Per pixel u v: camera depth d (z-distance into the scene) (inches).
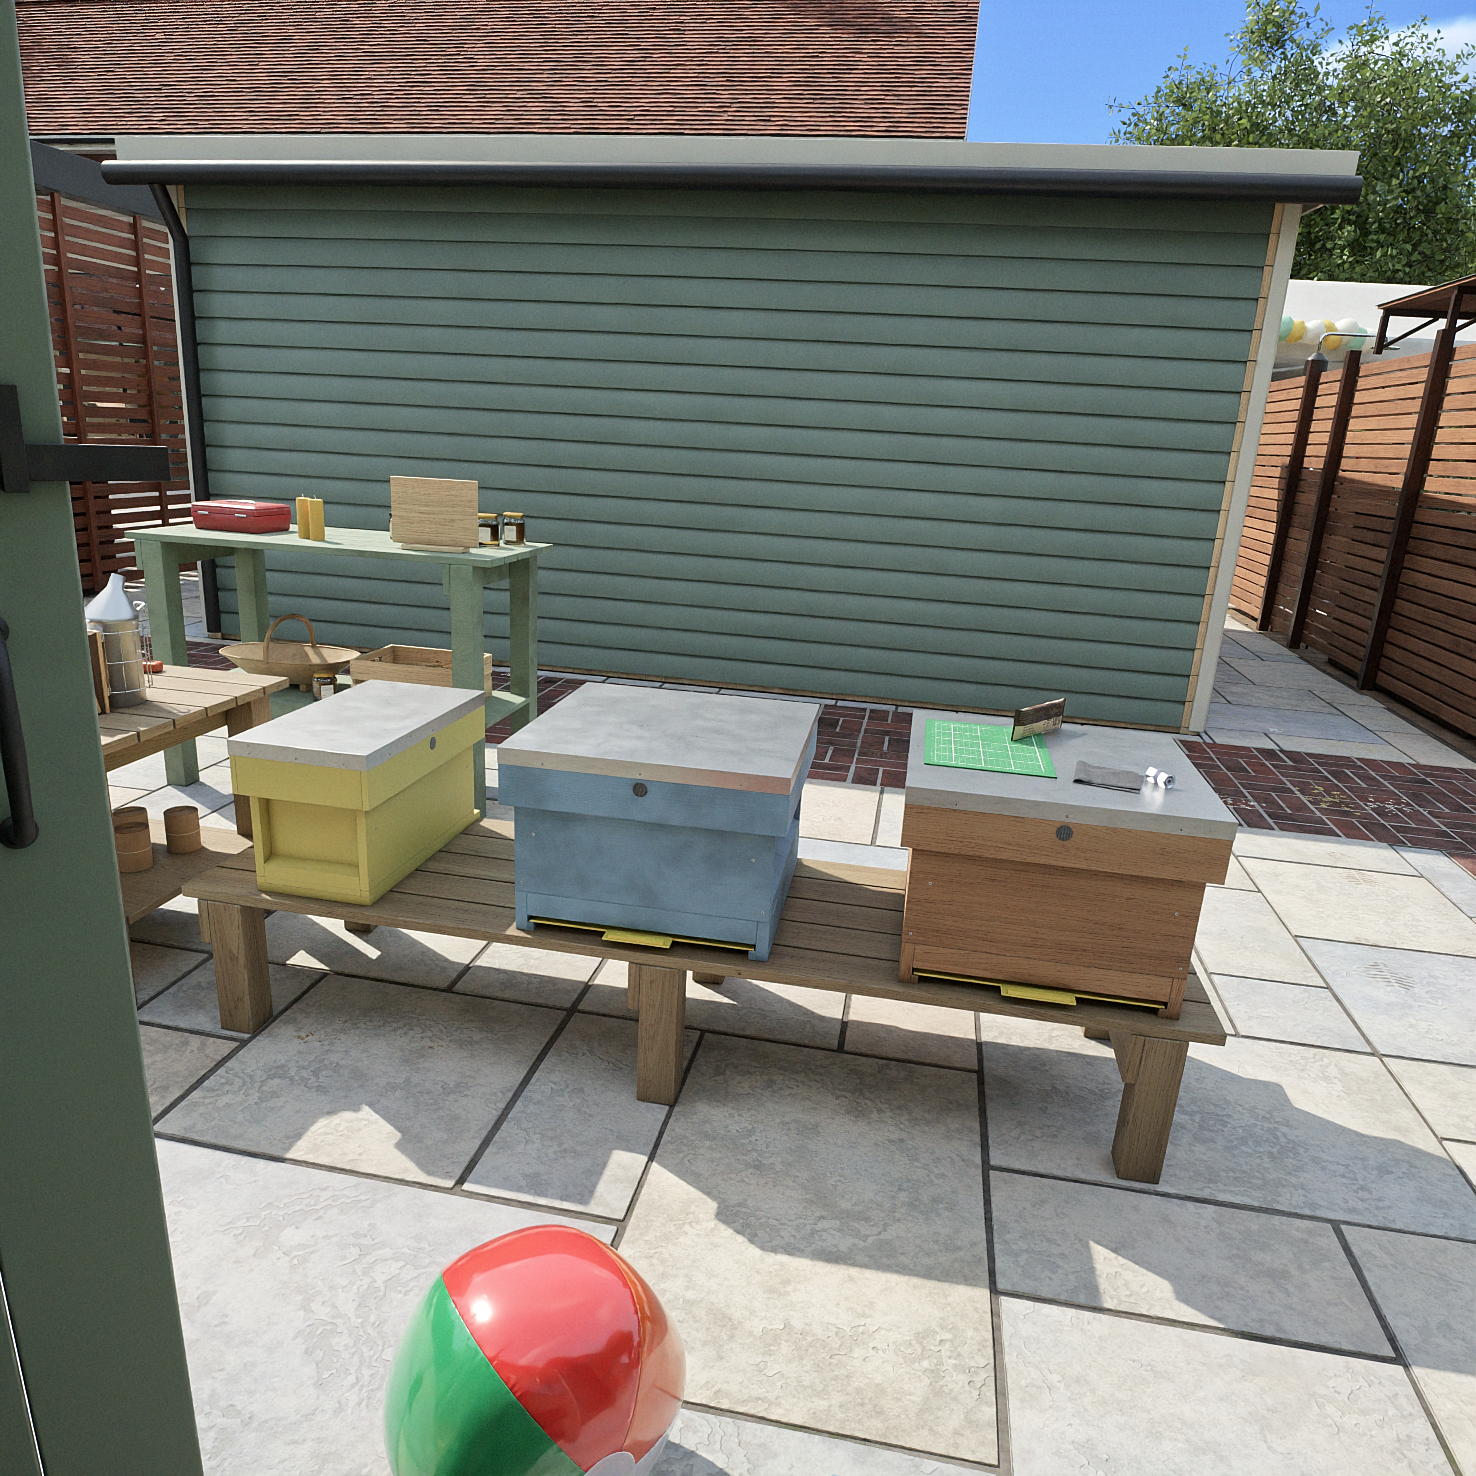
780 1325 55.94
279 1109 70.80
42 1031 25.11
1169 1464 49.14
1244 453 167.99
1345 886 119.72
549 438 188.82
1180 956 64.94
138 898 82.60
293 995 84.81
